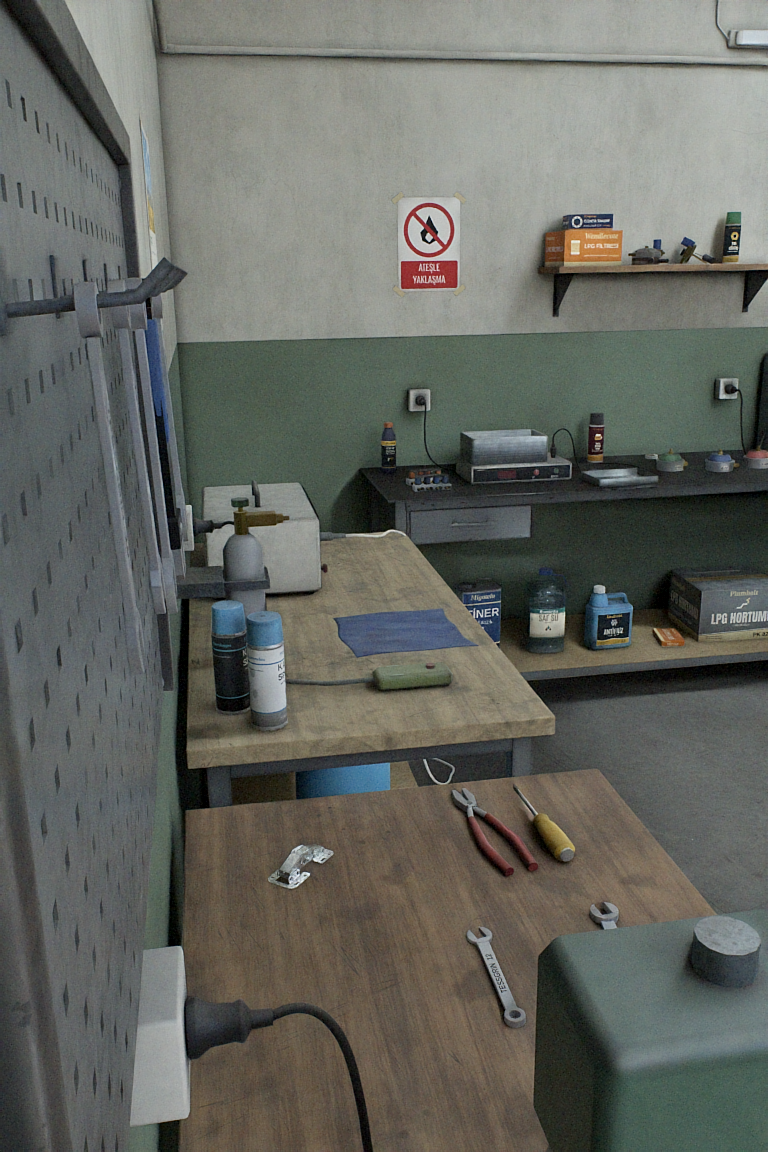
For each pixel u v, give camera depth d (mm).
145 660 922
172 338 3281
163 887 1233
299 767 1768
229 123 3703
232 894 1293
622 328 4189
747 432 4423
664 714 3875
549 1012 558
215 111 3683
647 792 3298
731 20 3916
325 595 2496
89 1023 449
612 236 3858
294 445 4084
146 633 958
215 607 1783
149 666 968
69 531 498
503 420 4210
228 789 1756
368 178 3843
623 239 4084
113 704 633
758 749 3580
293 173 3791
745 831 3060
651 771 3436
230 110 3691
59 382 490
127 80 1643
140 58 2226
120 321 499
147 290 363
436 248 3960
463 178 3905
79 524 529
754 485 3795
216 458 4043
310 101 3731
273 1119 947
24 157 431
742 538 4568
